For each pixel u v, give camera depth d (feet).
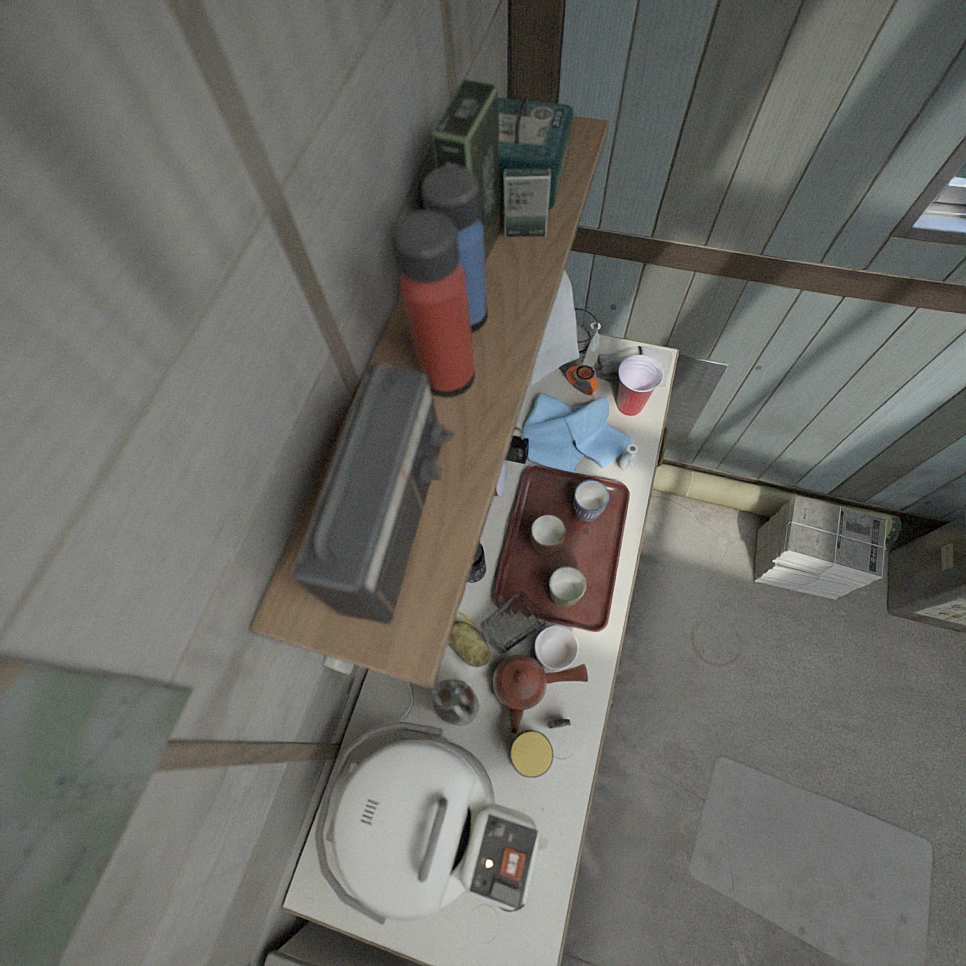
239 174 1.375
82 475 1.149
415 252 1.612
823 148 3.217
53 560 1.135
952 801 5.279
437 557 1.981
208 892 2.157
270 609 1.935
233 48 1.272
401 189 2.283
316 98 1.600
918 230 3.477
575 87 3.288
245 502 1.746
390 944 2.885
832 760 5.453
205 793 1.945
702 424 5.819
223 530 1.669
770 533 5.988
